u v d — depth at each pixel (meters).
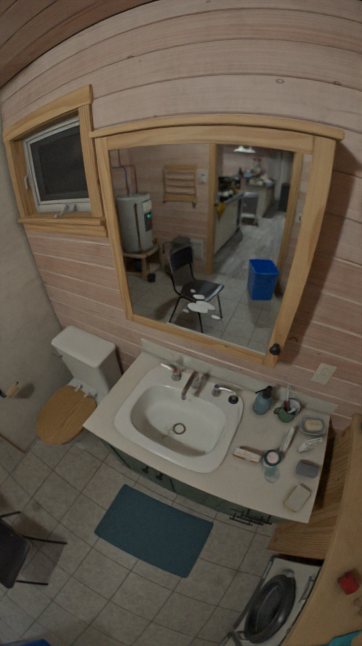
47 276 1.339
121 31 0.327
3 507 1.122
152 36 0.332
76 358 1.332
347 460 0.790
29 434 1.556
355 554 0.409
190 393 1.072
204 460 0.829
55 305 1.520
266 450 0.854
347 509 0.560
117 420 0.963
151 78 0.443
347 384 0.813
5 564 0.563
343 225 0.511
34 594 0.626
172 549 1.069
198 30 0.292
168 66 0.402
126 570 0.933
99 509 1.264
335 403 0.896
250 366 1.010
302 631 0.210
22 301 1.298
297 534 0.814
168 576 0.916
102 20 0.296
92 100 0.537
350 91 0.277
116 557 1.001
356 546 0.433
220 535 1.140
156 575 0.919
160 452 0.857
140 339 1.267
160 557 1.022
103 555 1.001
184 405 1.140
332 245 0.559
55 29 0.264
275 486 0.734
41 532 1.050
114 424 0.953
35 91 0.550
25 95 0.570
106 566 0.939
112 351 1.379
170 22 0.284
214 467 0.806
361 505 0.555
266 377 1.007
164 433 1.059
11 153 0.807
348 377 0.792
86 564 0.928
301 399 0.965
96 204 0.814
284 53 0.278
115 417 0.975
